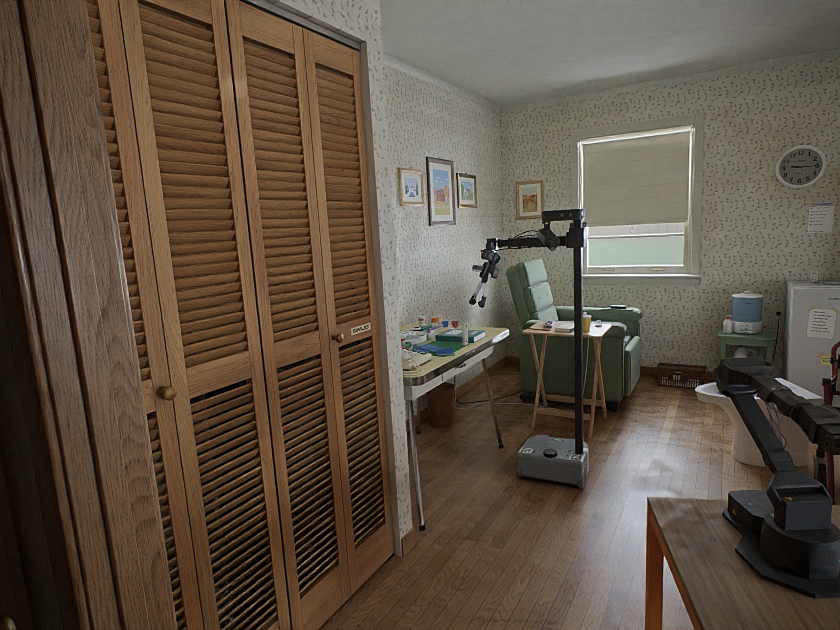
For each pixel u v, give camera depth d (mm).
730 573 1024
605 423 3502
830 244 3723
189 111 1317
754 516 1123
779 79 3713
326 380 1791
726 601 951
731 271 4056
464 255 4228
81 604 681
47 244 627
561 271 4720
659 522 1208
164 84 1260
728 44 3301
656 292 4351
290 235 1645
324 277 1764
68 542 665
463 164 4157
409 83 3427
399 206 3373
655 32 3012
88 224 667
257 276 1513
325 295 1773
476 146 4356
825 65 3576
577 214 2438
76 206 644
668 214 4213
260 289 1524
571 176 4523
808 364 3491
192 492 1350
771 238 3892
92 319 664
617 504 2505
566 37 3013
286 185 1611
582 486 2630
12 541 769
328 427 1809
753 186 3894
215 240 1407
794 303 3474
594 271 4609
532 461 2724
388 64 3200
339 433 1862
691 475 2743
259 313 1524
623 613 1814
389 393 2085
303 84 1648
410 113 3450
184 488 1335
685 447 3076
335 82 1805
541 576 2026
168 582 788
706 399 2808
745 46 3360
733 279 4058
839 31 3171
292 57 1618
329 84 1765
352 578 1957
